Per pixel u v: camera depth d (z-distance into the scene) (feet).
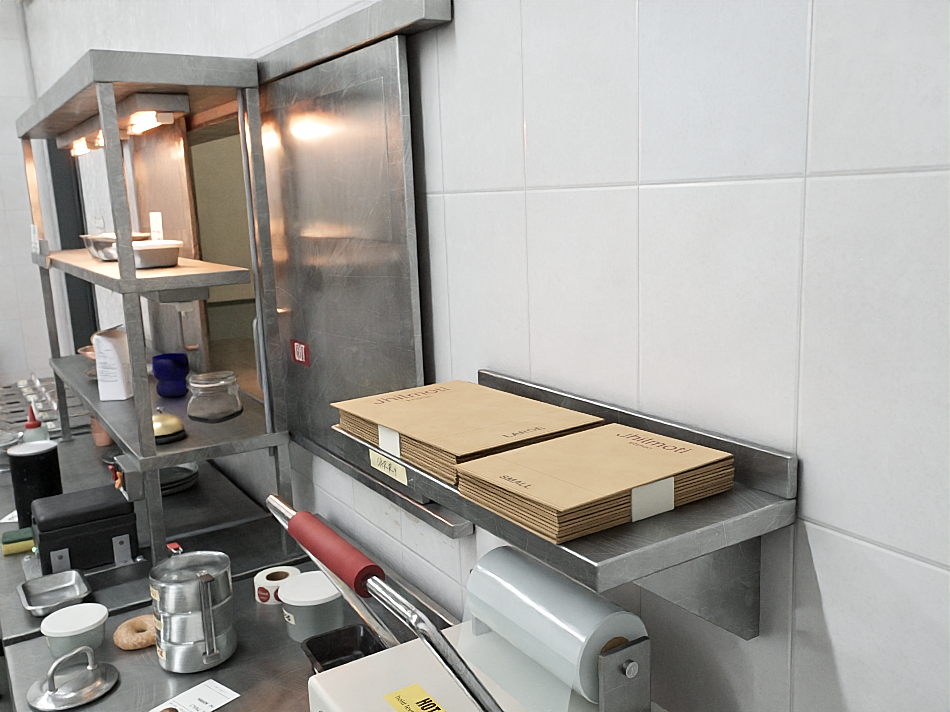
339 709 2.825
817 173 2.322
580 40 3.053
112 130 4.965
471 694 2.099
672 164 2.758
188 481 7.406
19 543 6.199
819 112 2.294
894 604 2.302
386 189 4.211
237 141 11.751
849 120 2.224
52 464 6.511
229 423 6.041
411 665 3.061
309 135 4.937
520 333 3.610
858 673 2.427
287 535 5.894
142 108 5.376
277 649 4.713
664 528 2.314
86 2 10.504
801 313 2.421
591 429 2.889
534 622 2.803
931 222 2.080
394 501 4.596
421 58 3.999
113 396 6.891
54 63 13.272
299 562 5.908
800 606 2.564
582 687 2.630
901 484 2.236
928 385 2.140
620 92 2.916
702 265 2.707
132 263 5.118
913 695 2.293
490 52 3.526
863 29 2.163
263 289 5.572
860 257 2.247
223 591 4.543
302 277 5.345
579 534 2.260
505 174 3.550
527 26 3.298
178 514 6.824
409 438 2.949
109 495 6.002
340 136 4.582
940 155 2.043
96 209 11.968
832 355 2.356
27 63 15.425
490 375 3.763
